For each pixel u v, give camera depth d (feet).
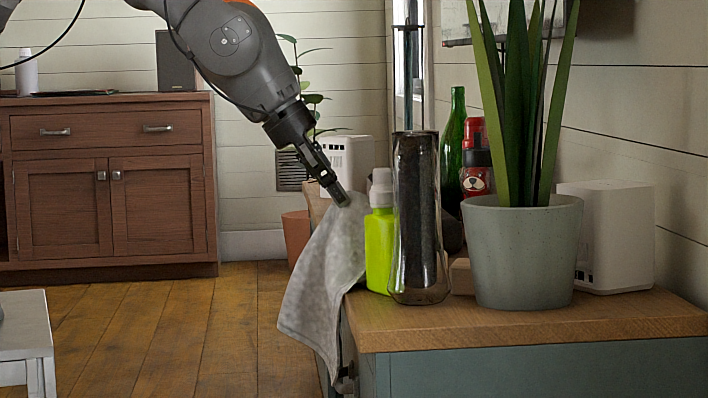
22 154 16.186
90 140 16.241
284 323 6.132
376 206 5.619
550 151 5.264
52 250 16.366
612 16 6.509
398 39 16.295
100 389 11.161
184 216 16.490
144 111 16.259
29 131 16.159
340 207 5.972
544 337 4.993
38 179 16.267
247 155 17.989
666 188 5.754
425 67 13.357
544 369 5.008
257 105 5.845
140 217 16.441
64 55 17.597
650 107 5.938
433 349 4.961
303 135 5.882
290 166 18.030
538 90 5.413
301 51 17.880
